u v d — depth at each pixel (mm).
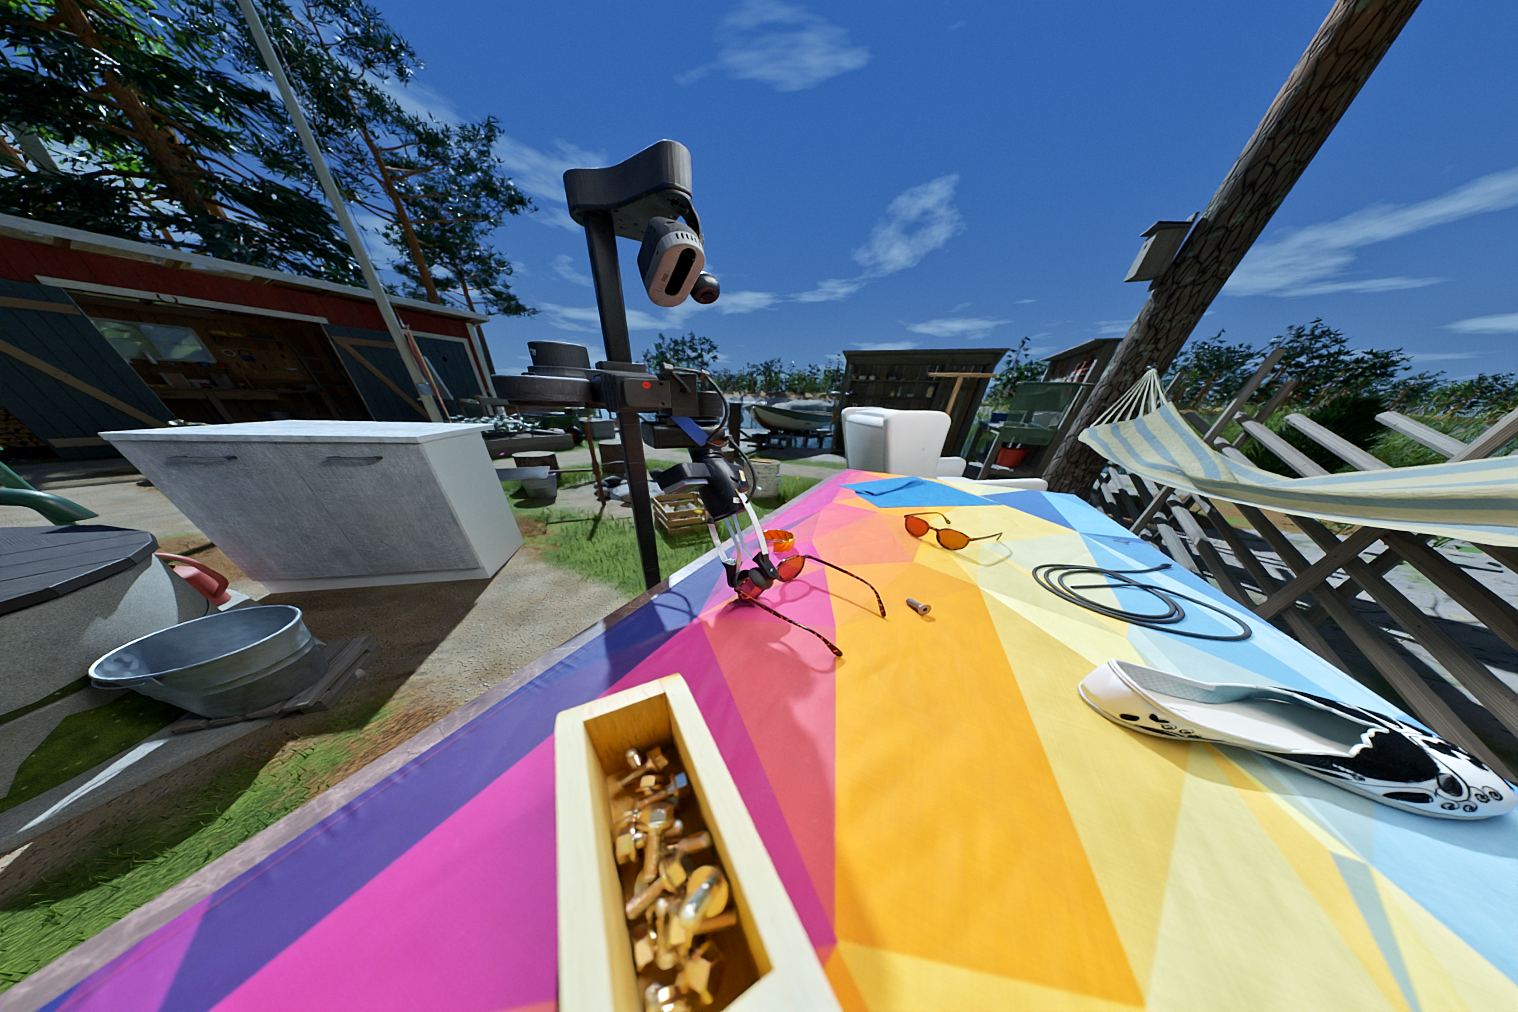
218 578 1246
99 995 142
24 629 666
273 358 5299
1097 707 294
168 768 763
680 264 500
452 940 160
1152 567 581
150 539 897
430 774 228
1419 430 1126
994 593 479
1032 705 300
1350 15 1426
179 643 841
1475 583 943
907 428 1395
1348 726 282
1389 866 200
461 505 1431
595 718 180
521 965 154
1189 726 258
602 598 1475
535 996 146
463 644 1178
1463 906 185
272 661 831
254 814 696
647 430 422
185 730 807
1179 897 184
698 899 132
